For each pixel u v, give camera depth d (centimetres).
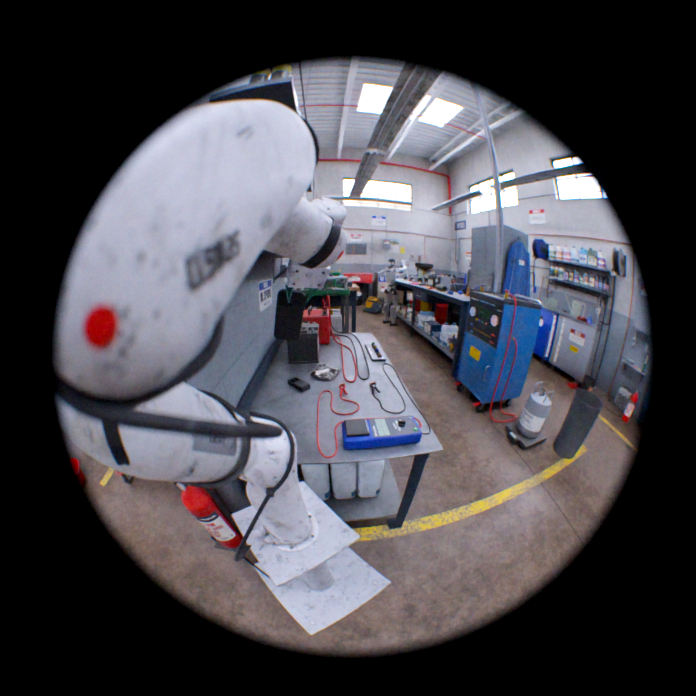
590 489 72.1
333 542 37.2
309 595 54.7
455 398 206.7
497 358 157.1
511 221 361.3
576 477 88.3
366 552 79.1
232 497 64.4
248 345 96.5
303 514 34.6
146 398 5.6
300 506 33.3
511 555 60.0
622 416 120.0
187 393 13.2
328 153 499.9
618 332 153.8
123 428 7.3
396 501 93.2
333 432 75.7
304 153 9.0
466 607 41.1
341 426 78.9
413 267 662.3
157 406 9.7
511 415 173.4
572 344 214.5
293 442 27.7
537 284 332.7
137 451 7.8
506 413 174.4
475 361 185.3
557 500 79.5
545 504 81.2
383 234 625.7
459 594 49.2
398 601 52.2
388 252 649.0
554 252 251.2
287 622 39.6
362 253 641.5
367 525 94.4
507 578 48.1
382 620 43.2
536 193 255.4
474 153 387.0
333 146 483.8
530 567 47.7
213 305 6.1
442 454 140.7
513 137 226.5
